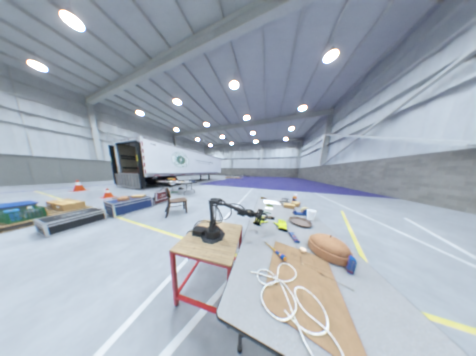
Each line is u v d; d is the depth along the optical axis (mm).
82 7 3849
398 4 3665
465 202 2833
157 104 9477
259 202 1691
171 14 3987
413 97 3956
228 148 23126
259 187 6689
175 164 6587
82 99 8433
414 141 3690
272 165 20400
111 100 9028
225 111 10414
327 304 393
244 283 465
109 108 9872
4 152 6113
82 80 7031
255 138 18755
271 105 9356
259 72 6261
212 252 682
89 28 4422
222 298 409
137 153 4646
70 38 4772
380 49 5002
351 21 4094
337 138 8664
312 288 447
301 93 7874
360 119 6579
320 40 4698
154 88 7621
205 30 4314
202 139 19405
